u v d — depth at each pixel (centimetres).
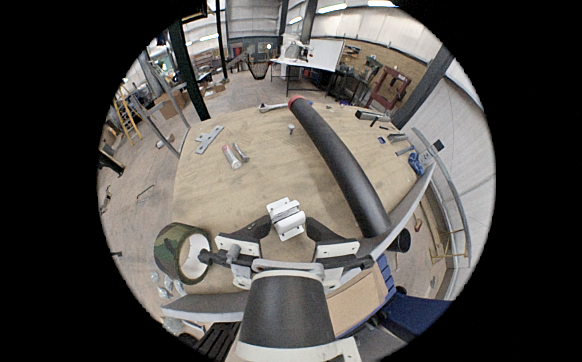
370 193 16.1
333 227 22.4
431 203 138.6
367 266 7.4
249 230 10.9
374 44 115.7
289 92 252.2
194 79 82.0
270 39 436.8
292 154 30.3
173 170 104.6
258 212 21.8
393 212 24.3
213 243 16.9
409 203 21.1
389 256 91.7
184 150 26.0
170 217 77.3
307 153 31.2
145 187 79.3
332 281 6.1
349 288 62.7
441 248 91.5
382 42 93.4
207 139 28.6
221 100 205.6
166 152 115.4
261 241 19.1
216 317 5.5
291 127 28.0
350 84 271.9
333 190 26.7
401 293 55.4
